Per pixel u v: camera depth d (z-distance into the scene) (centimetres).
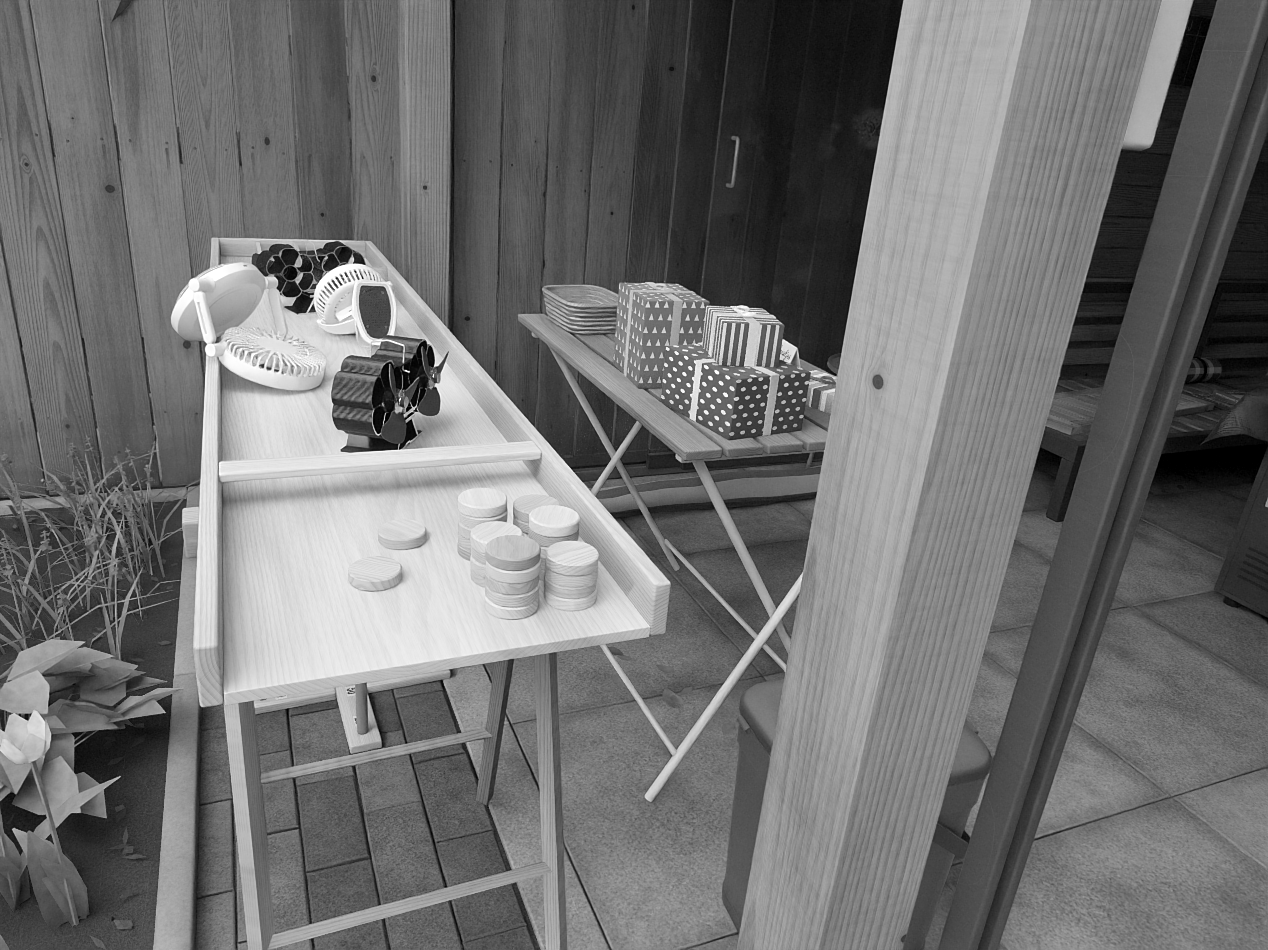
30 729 118.5
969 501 68.7
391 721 182.5
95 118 226.3
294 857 148.9
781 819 87.5
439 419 135.0
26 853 127.7
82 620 202.9
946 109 60.2
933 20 60.6
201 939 133.4
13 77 216.9
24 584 188.6
